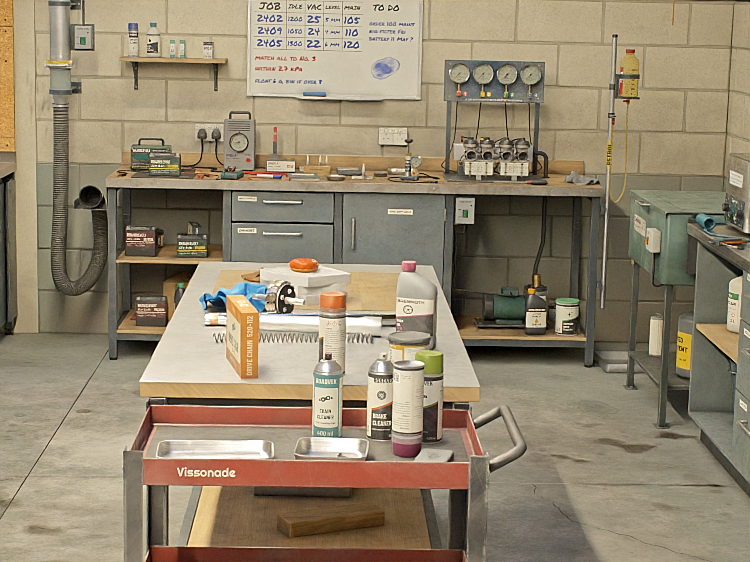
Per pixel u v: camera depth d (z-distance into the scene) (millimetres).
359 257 7864
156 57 8151
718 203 7009
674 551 5286
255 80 8316
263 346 4196
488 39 8329
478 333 8014
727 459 6219
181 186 7749
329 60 8310
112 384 7411
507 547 5288
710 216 6693
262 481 3214
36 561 5053
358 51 8307
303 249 7849
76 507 5601
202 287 5046
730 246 5845
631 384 7579
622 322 8604
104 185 8399
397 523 4690
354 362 4032
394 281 5229
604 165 8458
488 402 7235
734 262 5793
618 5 8319
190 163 8361
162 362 3983
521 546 5301
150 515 3665
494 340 7960
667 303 6771
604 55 8360
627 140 8439
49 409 6932
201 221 8446
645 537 5420
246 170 8236
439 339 4336
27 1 8227
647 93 8400
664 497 5874
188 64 8307
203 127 8319
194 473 3207
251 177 7885
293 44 8291
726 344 6196
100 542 5244
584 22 8329
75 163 8379
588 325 7954
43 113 8326
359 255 7862
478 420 3592
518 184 7870
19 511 5542
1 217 8107
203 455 3374
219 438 3517
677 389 6867
